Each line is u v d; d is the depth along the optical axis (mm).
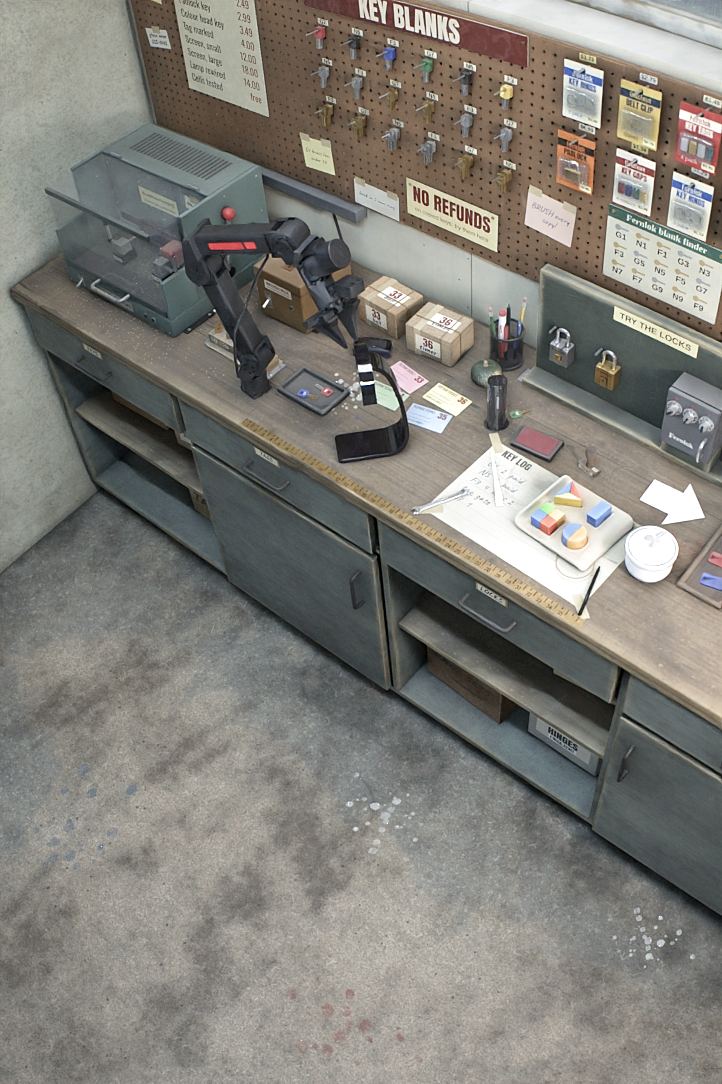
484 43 2033
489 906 2676
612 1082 2375
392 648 2799
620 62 1865
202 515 3390
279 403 2515
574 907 2657
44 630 3290
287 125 2605
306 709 3067
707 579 2123
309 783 2923
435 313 2556
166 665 3186
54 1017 2546
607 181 2076
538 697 2567
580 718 2524
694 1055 2396
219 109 2737
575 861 2734
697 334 2139
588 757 2712
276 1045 2486
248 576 3085
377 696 3079
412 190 2468
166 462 3116
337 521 2485
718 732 1995
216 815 2879
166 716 3079
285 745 3000
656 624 2076
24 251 2882
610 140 2001
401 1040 2477
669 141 1911
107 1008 2558
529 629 2223
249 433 2473
